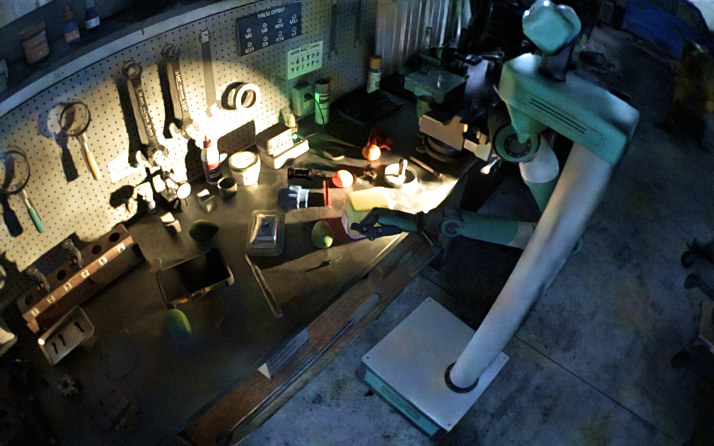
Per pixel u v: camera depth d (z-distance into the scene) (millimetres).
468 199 2208
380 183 1512
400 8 1984
